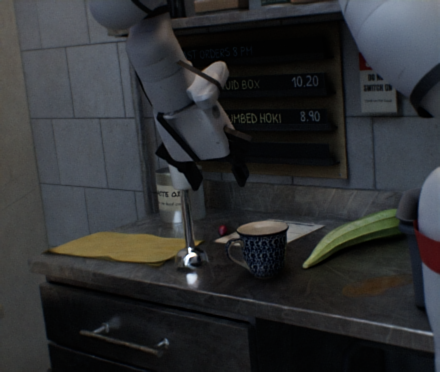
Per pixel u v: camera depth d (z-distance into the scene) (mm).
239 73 1658
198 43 1711
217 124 1037
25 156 2170
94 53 1949
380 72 631
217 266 1322
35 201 2208
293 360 1298
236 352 1207
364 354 1524
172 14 1597
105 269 1364
